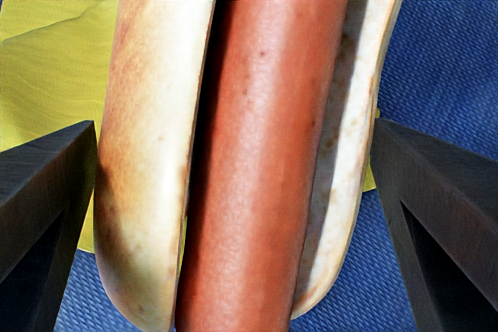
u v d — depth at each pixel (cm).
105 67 29.4
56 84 28.5
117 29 13.0
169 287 12.4
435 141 12.8
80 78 29.0
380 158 14.2
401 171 13.0
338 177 14.7
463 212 10.4
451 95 32.3
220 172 13.0
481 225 9.8
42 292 12.0
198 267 13.3
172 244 12.3
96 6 30.0
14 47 28.2
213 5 12.1
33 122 27.0
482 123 32.3
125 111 12.6
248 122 12.8
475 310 11.8
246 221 12.9
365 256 29.7
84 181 13.9
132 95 12.5
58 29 29.1
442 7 33.5
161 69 12.3
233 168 12.9
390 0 14.1
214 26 15.3
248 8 12.7
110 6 30.0
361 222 30.0
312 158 13.2
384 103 31.7
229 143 12.9
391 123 14.0
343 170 14.6
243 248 12.9
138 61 12.5
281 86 12.6
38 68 28.3
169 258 12.3
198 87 12.3
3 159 11.9
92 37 29.5
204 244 13.2
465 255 10.4
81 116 28.3
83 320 27.1
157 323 12.8
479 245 9.9
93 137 14.3
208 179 13.2
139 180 12.4
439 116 31.9
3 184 10.9
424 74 32.4
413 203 12.4
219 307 13.1
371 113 14.4
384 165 13.9
